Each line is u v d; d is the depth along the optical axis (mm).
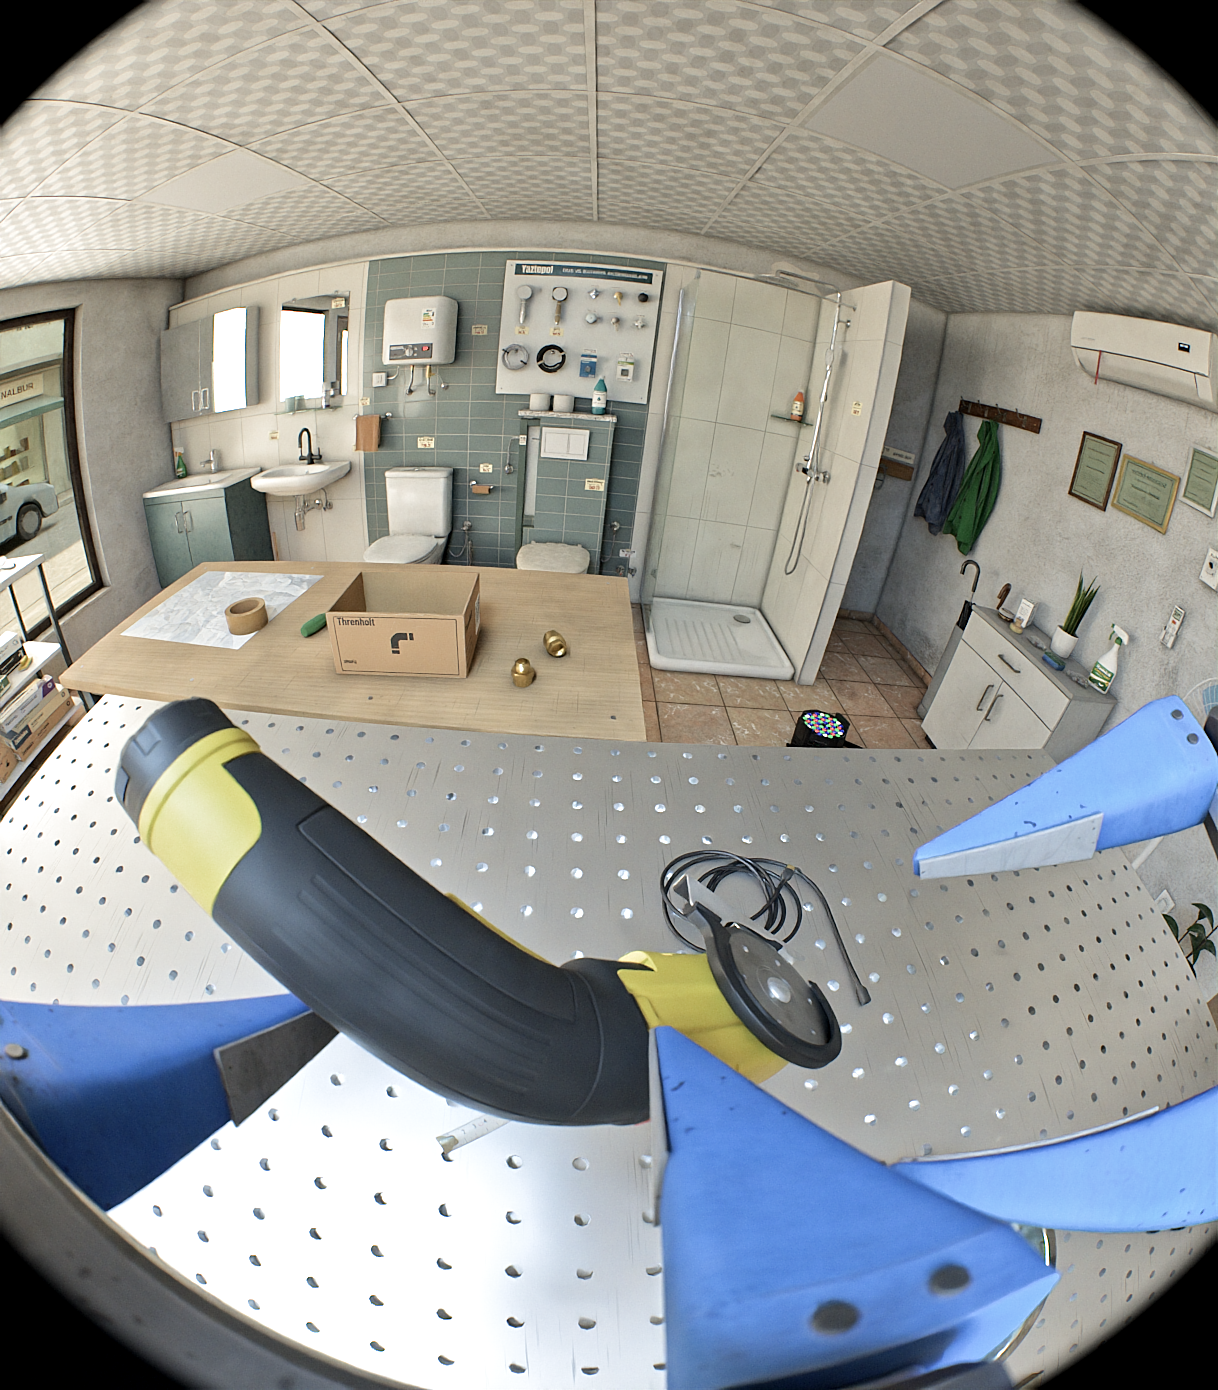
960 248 1290
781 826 610
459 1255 193
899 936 473
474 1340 124
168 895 393
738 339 2403
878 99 542
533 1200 245
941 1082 320
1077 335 1214
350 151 999
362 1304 129
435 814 571
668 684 2546
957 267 1508
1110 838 94
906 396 2654
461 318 2301
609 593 1318
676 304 2298
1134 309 865
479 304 2263
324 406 2428
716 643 2890
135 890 380
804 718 2128
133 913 357
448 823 563
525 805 602
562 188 1631
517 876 515
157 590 2640
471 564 3037
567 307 2288
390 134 939
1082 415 1460
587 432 2524
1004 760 762
